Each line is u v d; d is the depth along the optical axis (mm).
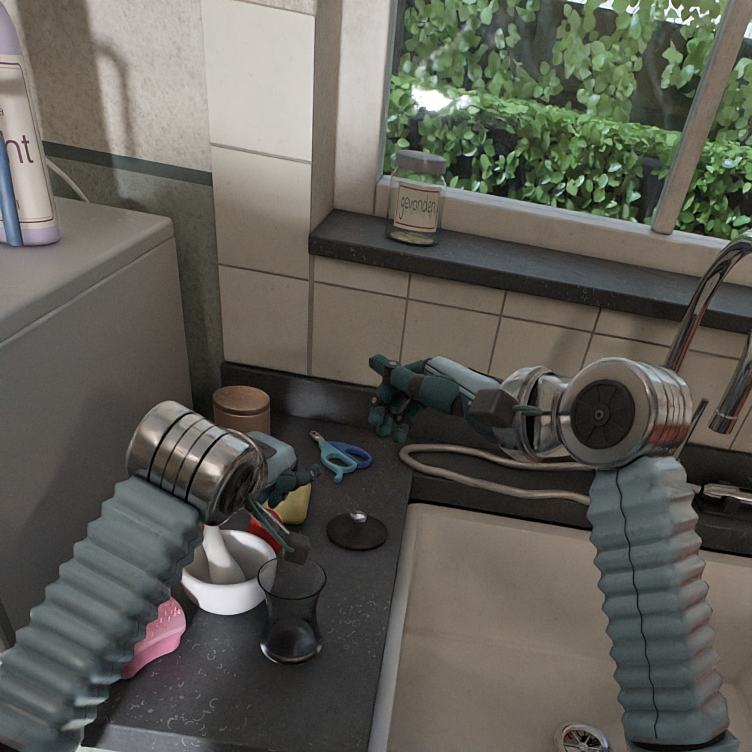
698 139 873
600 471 407
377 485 871
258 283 865
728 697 1065
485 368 921
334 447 911
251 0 680
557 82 10068
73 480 647
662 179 2681
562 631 1047
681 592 393
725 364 891
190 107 746
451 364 478
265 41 696
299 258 841
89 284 620
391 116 2549
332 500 828
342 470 872
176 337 846
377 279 851
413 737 909
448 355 912
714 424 663
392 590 714
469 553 955
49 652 390
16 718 382
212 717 553
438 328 888
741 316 832
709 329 862
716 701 422
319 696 588
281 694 583
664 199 927
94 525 404
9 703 386
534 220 932
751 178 2608
